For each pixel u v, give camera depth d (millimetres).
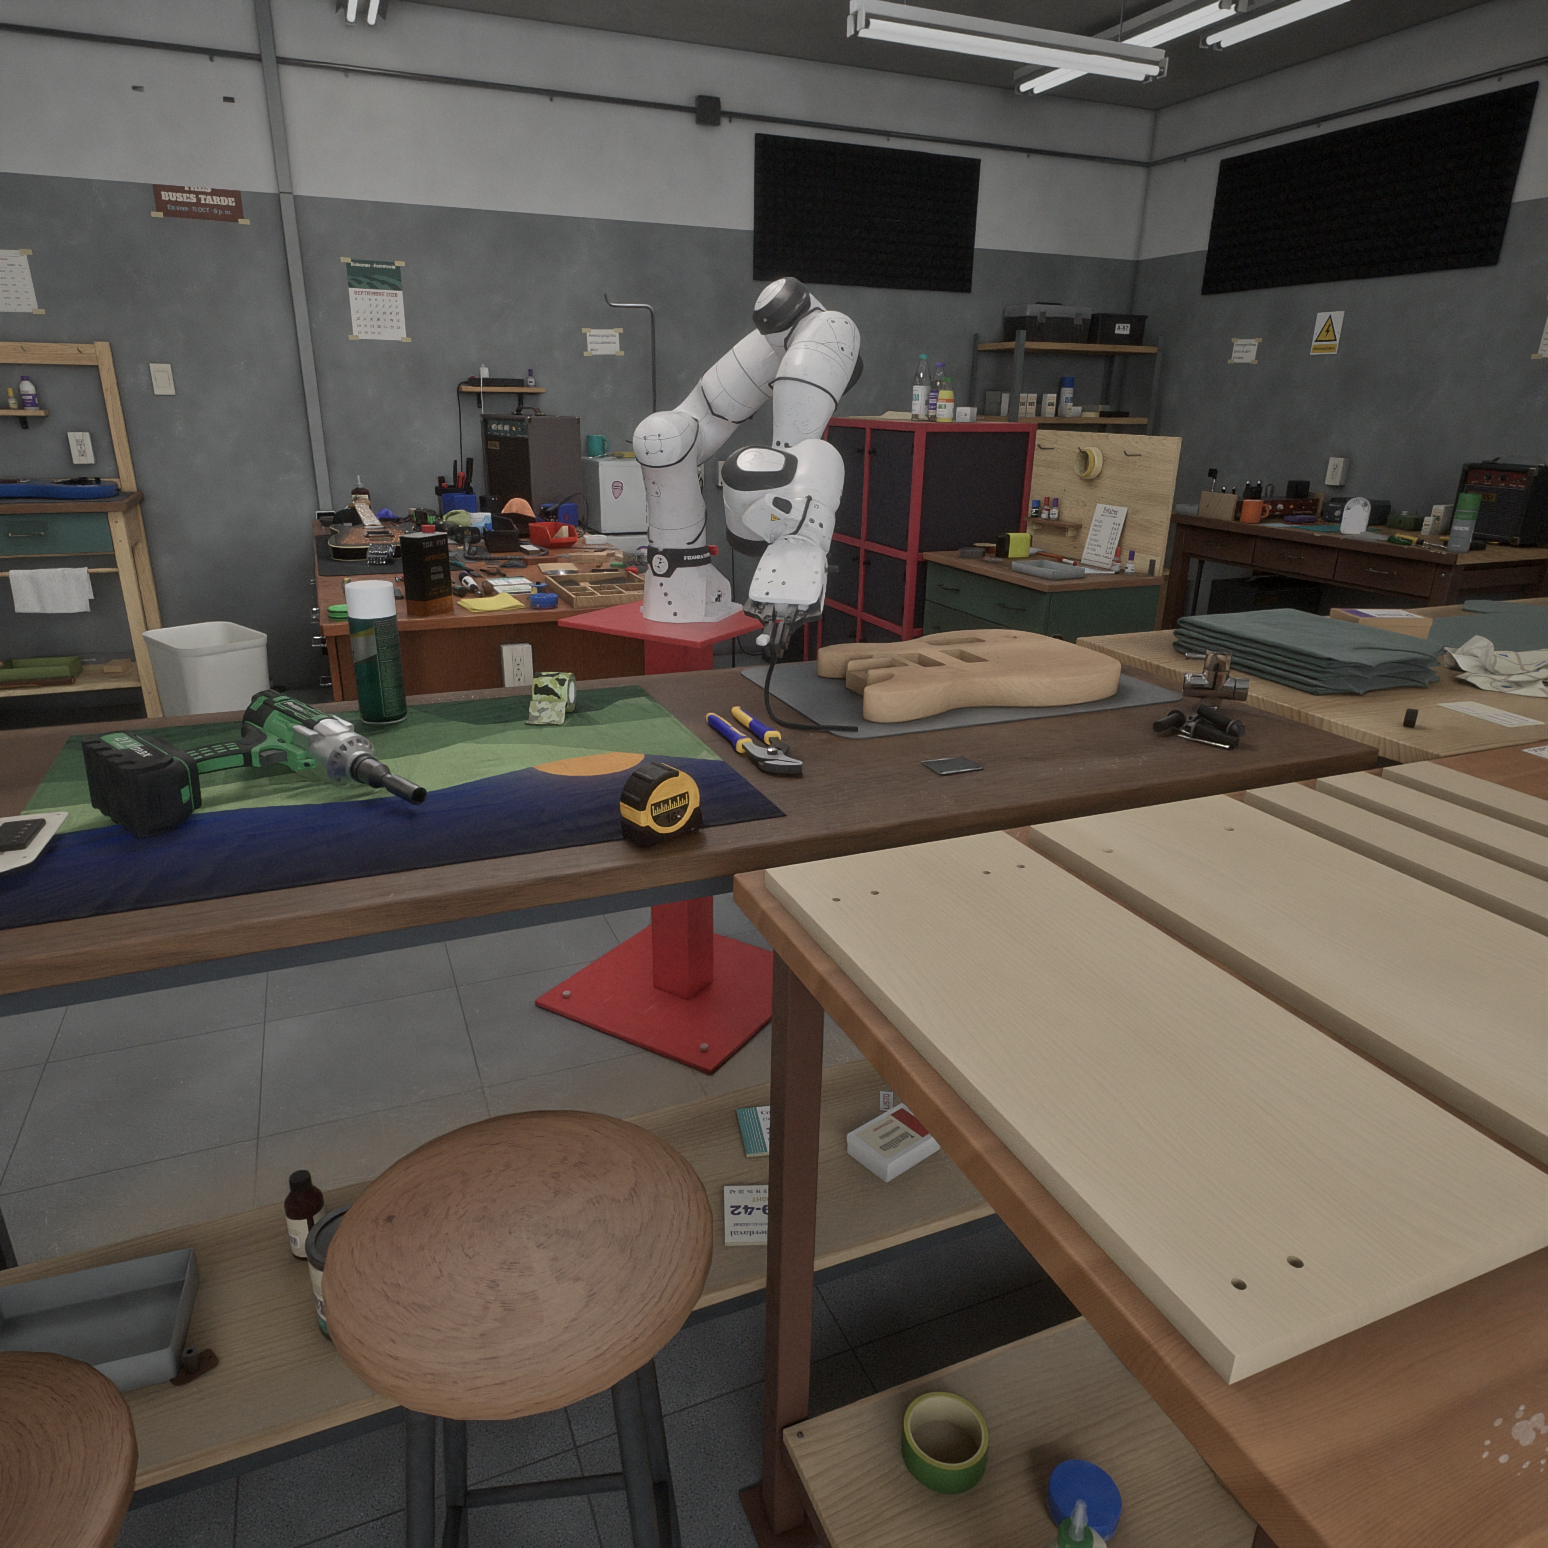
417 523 4222
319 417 4372
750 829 1096
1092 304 5625
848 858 987
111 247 3946
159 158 3914
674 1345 1490
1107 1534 1053
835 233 4948
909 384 5369
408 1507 788
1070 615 3208
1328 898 922
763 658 5361
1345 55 4422
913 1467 1118
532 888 979
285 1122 1931
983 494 3821
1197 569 5512
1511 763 1335
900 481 3799
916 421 3863
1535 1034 726
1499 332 3990
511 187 4390
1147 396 5692
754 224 4807
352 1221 827
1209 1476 1126
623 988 2357
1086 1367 1251
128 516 4025
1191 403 5416
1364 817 1104
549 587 2926
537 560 3341
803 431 1651
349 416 4436
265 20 3882
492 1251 798
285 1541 1229
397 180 4226
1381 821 1095
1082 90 5068
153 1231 1677
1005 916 881
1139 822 1082
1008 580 3299
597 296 4659
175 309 4084
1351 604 4706
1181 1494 1107
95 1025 2215
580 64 4340
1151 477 3264
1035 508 3751
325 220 4177
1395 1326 516
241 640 3646
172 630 3599
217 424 4262
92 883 952
